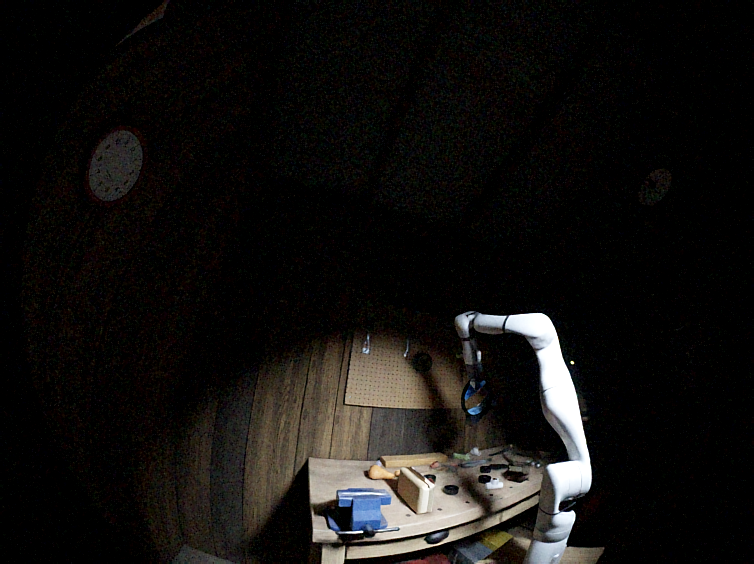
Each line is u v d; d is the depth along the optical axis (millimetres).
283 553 559
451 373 1292
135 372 450
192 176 610
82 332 222
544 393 408
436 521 426
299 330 1129
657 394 1250
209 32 249
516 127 1068
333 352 1145
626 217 1340
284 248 1287
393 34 698
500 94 914
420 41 725
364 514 367
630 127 717
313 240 1375
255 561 464
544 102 875
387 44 751
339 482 661
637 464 921
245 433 825
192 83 361
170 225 575
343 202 1528
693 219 885
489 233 1862
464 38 669
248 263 1171
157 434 523
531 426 1342
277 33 571
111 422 273
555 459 751
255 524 609
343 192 1596
